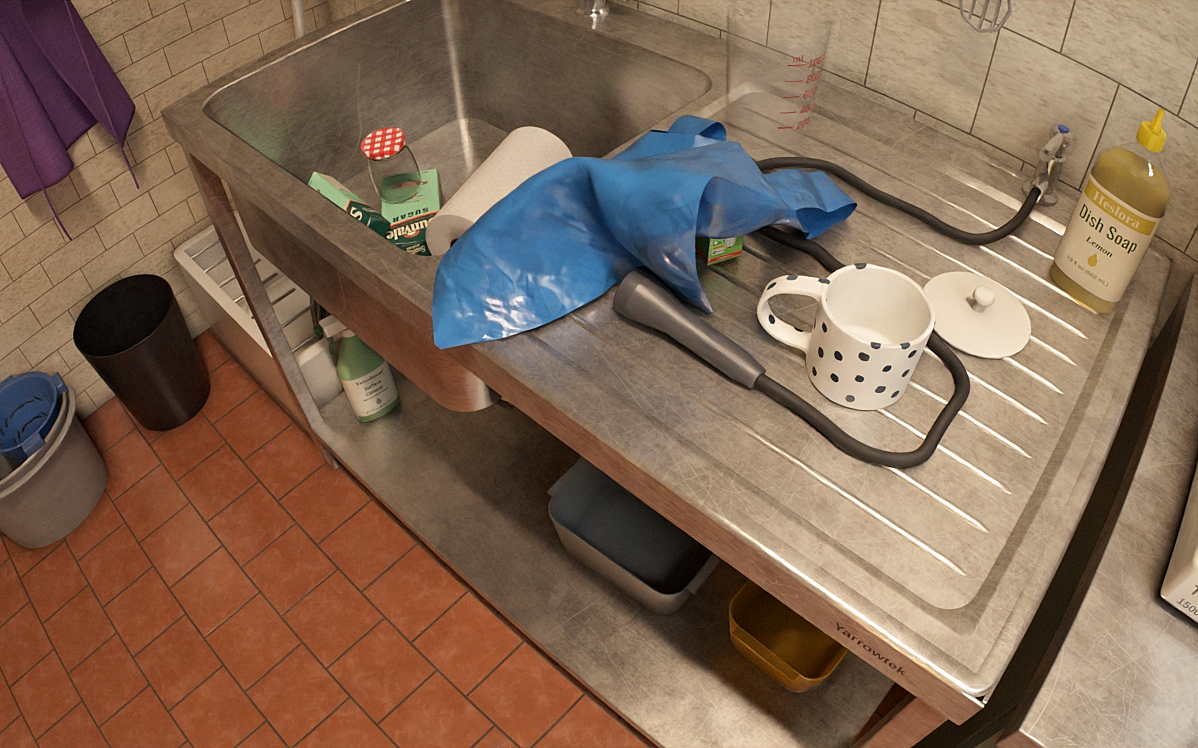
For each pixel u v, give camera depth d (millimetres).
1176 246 741
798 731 1132
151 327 1755
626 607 1282
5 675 1290
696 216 568
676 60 1002
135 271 1682
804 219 775
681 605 1269
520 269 677
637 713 1162
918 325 614
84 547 1510
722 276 731
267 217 1003
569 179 629
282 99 1094
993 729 512
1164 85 648
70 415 1447
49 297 1520
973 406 626
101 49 1332
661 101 1063
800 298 711
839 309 654
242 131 1069
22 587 1432
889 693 1313
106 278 1625
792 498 574
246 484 1628
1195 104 630
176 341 1610
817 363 625
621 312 676
